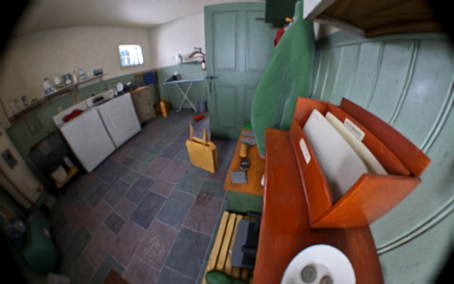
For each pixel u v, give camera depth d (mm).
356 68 189
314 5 108
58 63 656
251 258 565
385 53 91
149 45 2572
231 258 615
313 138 261
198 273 625
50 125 793
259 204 862
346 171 138
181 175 1456
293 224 157
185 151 1849
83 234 593
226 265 620
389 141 110
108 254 559
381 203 82
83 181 1146
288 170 254
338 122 227
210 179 1418
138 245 721
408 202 57
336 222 122
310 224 147
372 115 152
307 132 297
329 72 323
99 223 764
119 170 1439
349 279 58
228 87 1589
